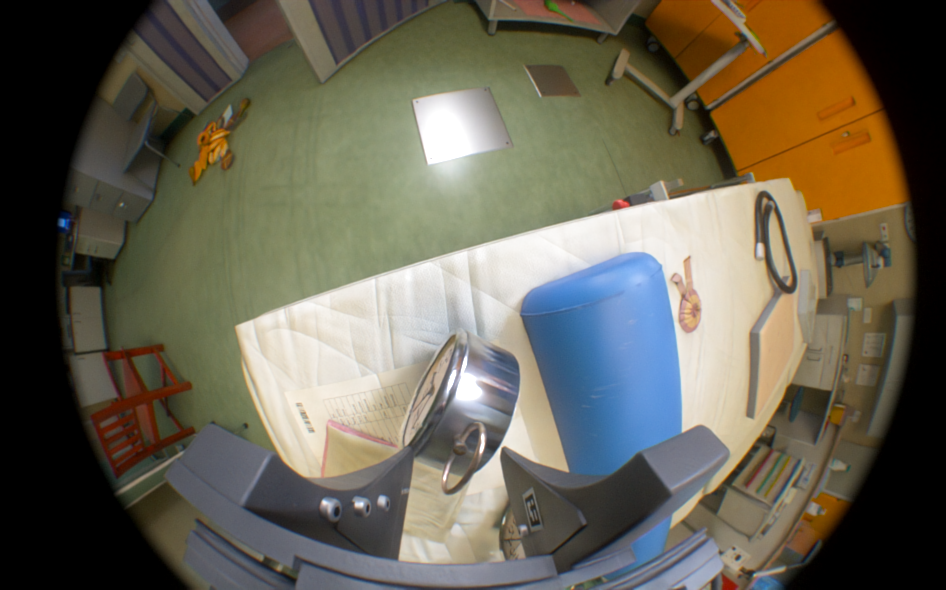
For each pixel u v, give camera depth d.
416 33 0.967
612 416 0.164
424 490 0.191
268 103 0.827
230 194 0.781
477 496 0.206
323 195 0.862
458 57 0.984
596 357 0.167
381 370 0.205
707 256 0.267
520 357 0.222
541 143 1.001
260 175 0.816
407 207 0.907
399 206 0.903
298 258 0.833
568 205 0.995
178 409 0.584
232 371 0.733
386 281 0.211
